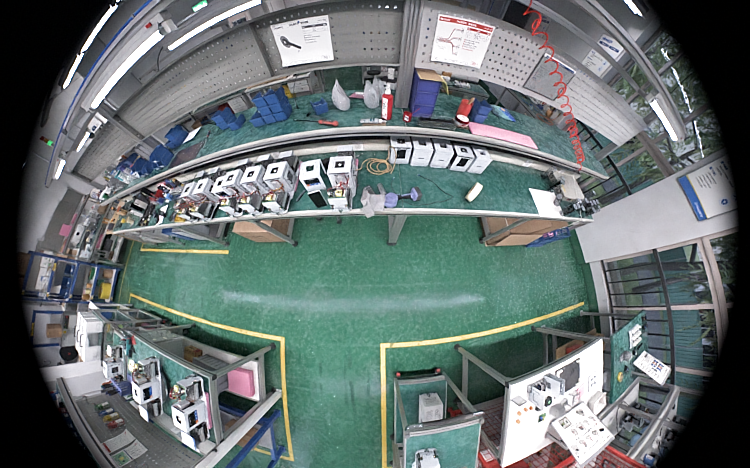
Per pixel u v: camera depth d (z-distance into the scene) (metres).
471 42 0.412
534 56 0.376
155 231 1.474
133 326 0.789
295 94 2.460
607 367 0.867
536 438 0.440
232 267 1.600
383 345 1.381
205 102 0.547
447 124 0.715
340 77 3.250
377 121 0.716
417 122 0.751
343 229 1.766
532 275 1.582
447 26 0.369
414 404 1.029
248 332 1.367
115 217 1.043
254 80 0.563
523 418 0.513
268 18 0.310
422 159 1.011
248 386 0.941
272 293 1.522
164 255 1.616
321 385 1.230
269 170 0.838
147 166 0.686
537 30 1.143
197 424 0.387
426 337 1.403
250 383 0.962
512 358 1.276
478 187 0.857
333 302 1.513
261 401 0.945
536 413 0.511
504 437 0.496
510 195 1.014
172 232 1.289
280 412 1.087
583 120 0.570
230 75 0.492
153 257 1.594
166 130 1.959
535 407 0.527
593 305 1.319
